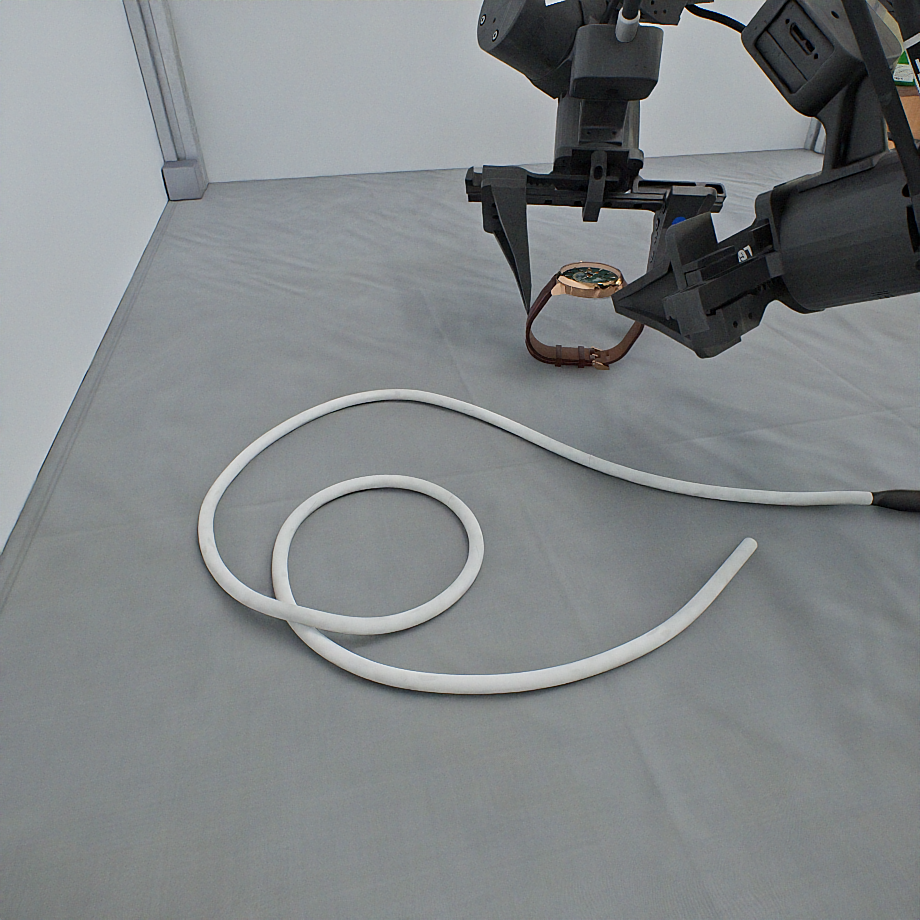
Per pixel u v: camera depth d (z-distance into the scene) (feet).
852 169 0.847
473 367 1.418
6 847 0.632
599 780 0.684
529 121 2.890
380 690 0.771
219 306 1.688
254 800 0.668
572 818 0.653
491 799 0.668
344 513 1.029
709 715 0.744
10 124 1.203
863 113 0.846
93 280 1.528
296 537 0.985
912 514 1.024
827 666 0.797
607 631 0.841
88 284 1.491
